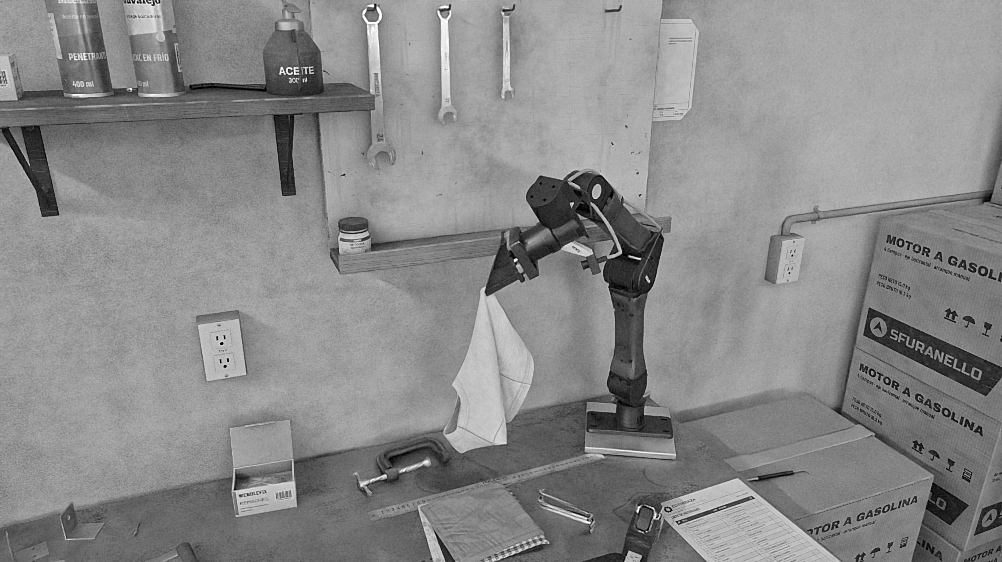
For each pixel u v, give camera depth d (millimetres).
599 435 1559
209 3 1161
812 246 1881
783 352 1976
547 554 1240
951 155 1971
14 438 1270
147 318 1289
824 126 1757
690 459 1503
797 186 1789
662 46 1508
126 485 1378
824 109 1739
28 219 1164
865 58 1735
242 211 1290
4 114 922
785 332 1952
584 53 1413
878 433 1987
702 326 1824
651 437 1552
